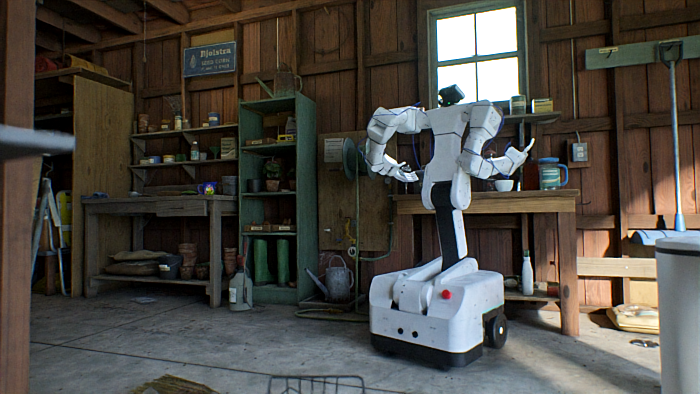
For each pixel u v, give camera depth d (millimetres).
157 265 3485
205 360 1927
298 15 3572
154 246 4074
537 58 2854
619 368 1758
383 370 1773
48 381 1707
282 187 3607
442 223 2142
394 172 2357
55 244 3652
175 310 2950
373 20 3370
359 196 3242
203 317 2737
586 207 2801
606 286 2745
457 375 1708
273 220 3574
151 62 4167
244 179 3280
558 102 2882
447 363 1697
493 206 2379
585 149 2694
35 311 2982
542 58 2928
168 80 4086
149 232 4102
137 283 3925
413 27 3254
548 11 2924
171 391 1510
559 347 2037
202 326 2516
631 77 2738
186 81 3925
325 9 3424
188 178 3916
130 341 2236
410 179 2434
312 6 3483
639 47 2632
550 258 2867
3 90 1332
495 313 1950
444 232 2146
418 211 2526
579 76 2842
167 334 2357
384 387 1601
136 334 2366
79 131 3551
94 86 3699
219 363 1885
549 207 2279
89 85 3653
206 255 3859
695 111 2574
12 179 1338
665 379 1386
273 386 1625
